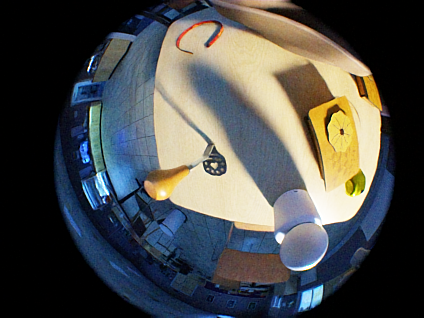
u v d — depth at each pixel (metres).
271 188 0.203
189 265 3.656
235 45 0.125
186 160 0.245
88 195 1.987
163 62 0.174
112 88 1.391
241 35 0.110
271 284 2.627
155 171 0.085
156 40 0.684
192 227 1.668
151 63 0.877
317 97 0.118
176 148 0.243
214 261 1.128
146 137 1.301
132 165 1.729
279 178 0.191
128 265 2.347
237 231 1.341
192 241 1.950
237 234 1.368
